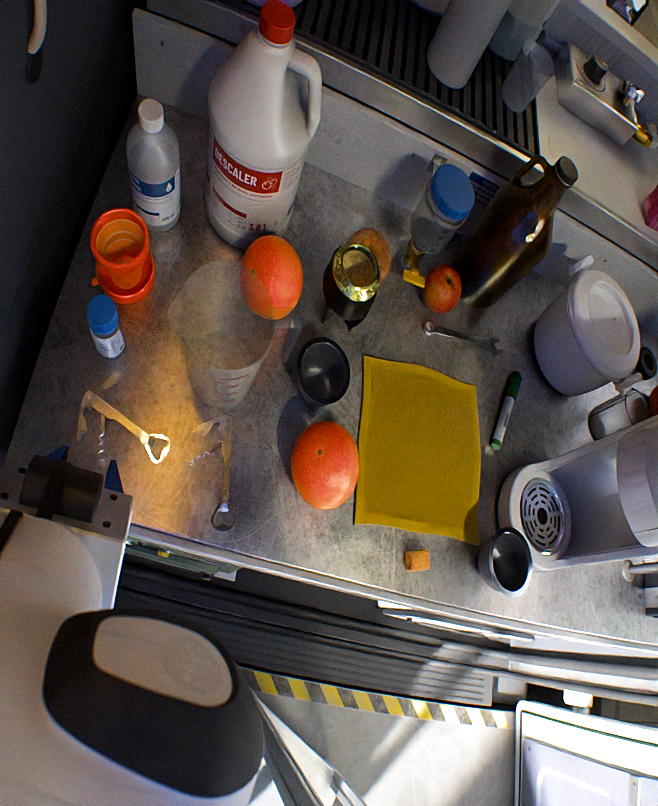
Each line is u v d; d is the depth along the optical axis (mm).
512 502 718
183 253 693
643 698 1122
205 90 723
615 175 862
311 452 590
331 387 703
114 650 190
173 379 640
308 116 574
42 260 621
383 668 1575
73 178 661
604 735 1258
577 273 792
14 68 399
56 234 648
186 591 1443
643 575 816
